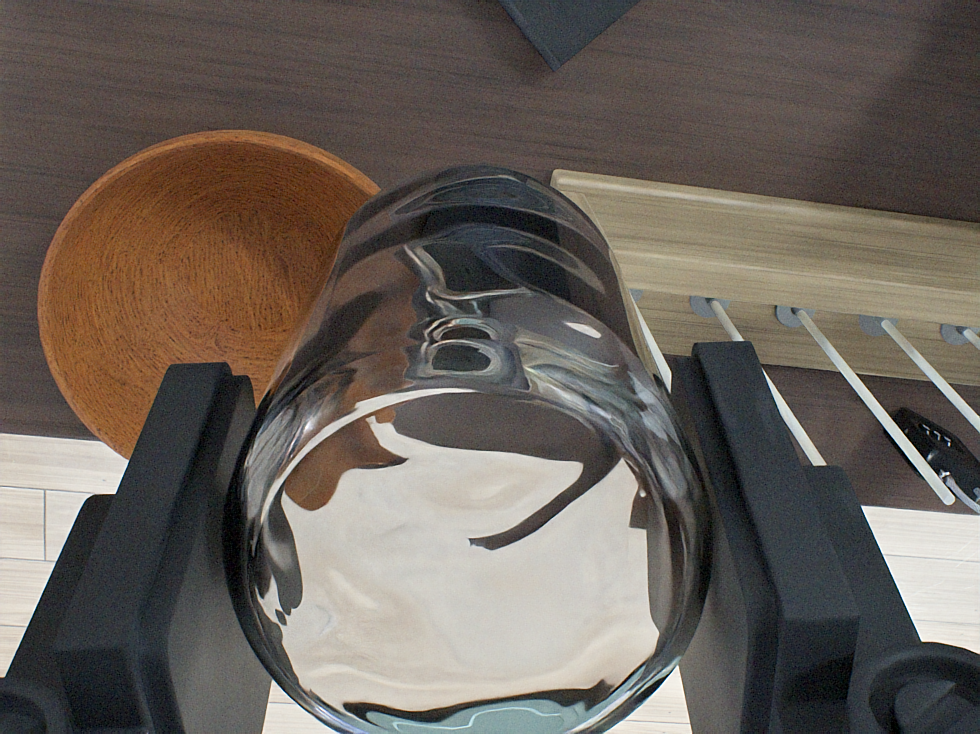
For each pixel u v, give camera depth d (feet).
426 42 1.266
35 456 4.828
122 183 1.175
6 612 5.156
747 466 0.313
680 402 0.364
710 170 1.365
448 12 1.254
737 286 1.212
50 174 1.288
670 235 1.353
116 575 0.286
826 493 0.345
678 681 5.737
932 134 1.373
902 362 1.462
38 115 1.259
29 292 1.346
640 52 1.295
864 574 0.315
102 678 0.271
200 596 0.306
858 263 1.394
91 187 1.124
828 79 1.330
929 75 1.340
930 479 1.076
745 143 1.354
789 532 0.290
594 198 1.324
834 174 1.383
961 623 5.756
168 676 0.277
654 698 5.771
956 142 1.380
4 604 5.137
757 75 1.320
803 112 1.345
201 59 1.250
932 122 1.366
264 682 0.381
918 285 1.235
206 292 1.340
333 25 1.248
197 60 1.250
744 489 0.305
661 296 1.387
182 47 1.242
